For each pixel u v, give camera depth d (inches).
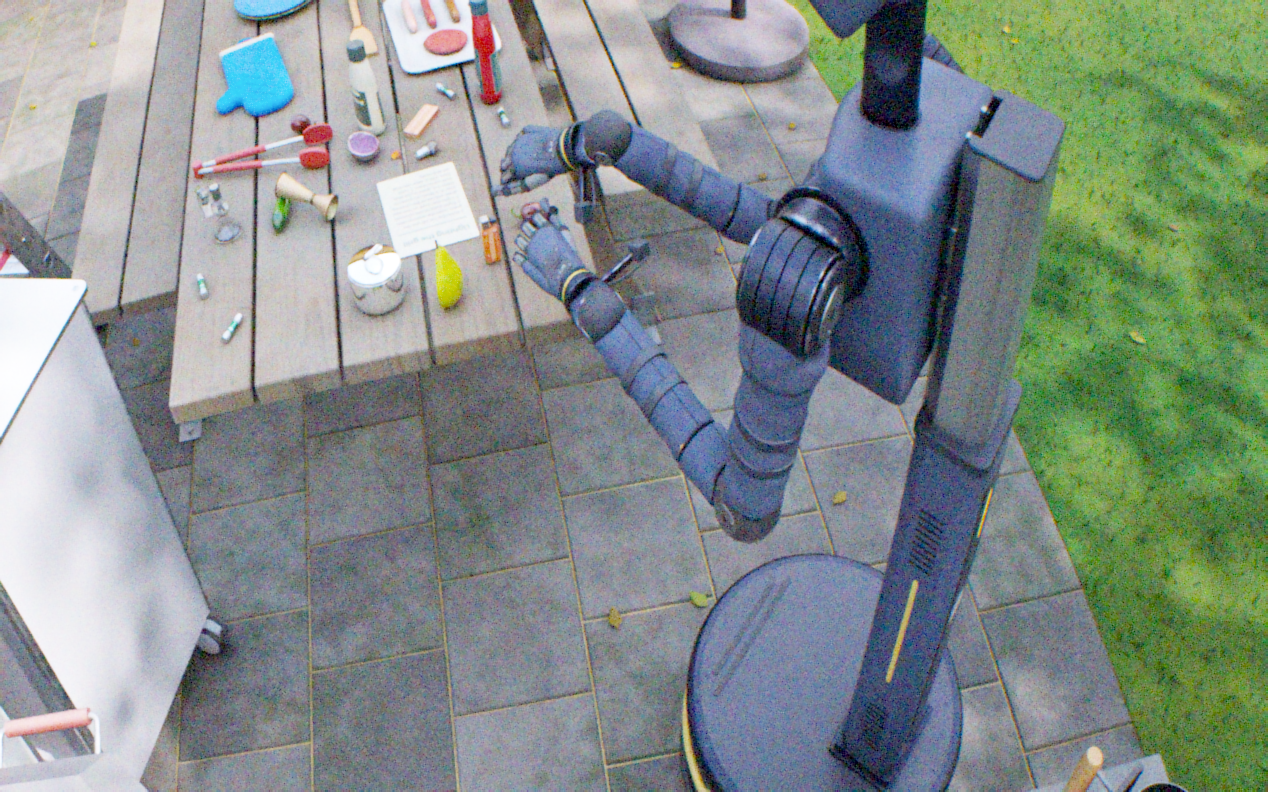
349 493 102.67
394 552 97.67
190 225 80.89
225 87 90.96
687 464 53.29
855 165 38.43
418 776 85.63
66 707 78.24
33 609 72.75
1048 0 114.89
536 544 93.66
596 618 88.38
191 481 109.58
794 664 69.38
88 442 75.81
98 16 176.75
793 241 39.11
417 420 105.05
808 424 91.63
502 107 77.81
